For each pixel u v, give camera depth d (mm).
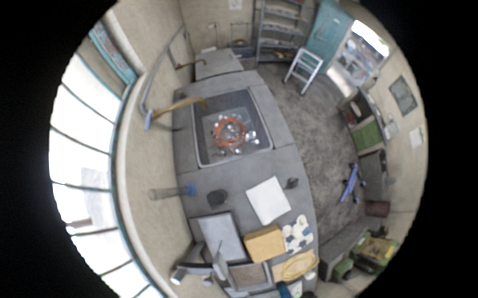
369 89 834
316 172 1277
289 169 463
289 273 272
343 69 2372
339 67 2361
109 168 154
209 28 1039
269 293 205
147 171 275
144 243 133
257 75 638
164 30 350
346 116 1508
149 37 227
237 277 282
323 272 471
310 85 1774
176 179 453
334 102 1672
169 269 138
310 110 1571
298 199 421
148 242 147
